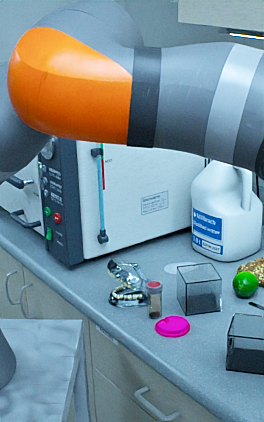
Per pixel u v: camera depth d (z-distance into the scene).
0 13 1.826
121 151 1.487
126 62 0.678
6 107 0.831
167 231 1.638
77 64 0.676
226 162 0.721
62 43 0.692
